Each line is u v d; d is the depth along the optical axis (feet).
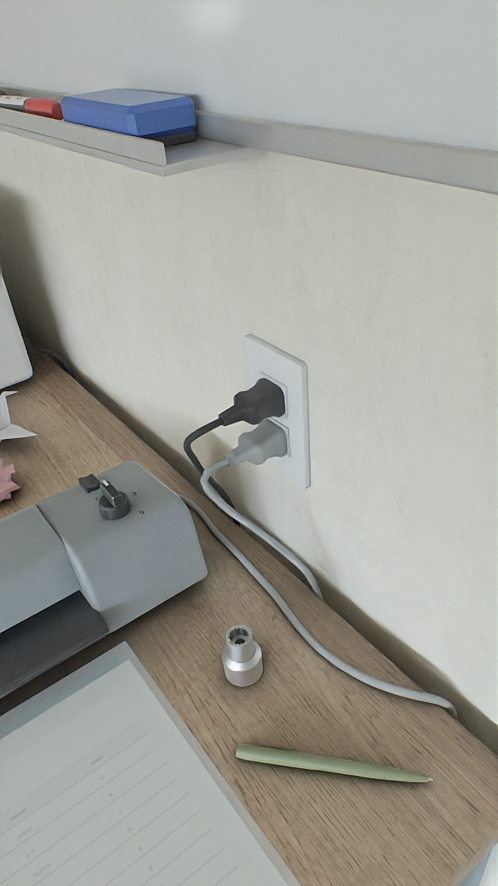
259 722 1.491
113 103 1.296
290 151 1.155
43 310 3.139
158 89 1.448
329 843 1.270
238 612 1.761
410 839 1.265
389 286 1.165
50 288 2.891
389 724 1.464
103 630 1.586
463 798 1.321
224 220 1.515
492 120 0.839
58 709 1.555
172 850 1.278
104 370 2.744
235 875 1.234
